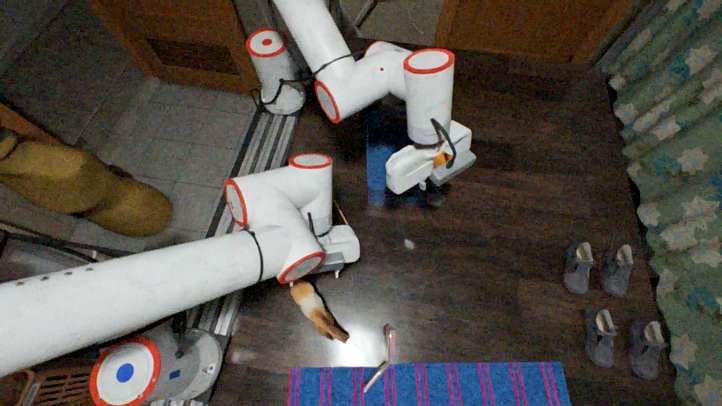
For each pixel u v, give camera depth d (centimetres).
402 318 76.0
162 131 206.4
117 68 231.1
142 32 185.0
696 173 73.9
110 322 27.1
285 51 82.0
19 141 109.5
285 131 96.5
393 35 208.4
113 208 148.3
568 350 72.7
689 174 75.7
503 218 87.1
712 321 64.6
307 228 46.0
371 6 192.5
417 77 45.2
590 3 169.2
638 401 68.2
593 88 107.7
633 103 96.1
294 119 98.4
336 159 95.6
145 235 172.3
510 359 72.0
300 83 98.0
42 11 250.3
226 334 72.2
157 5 165.9
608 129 100.2
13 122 139.4
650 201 84.8
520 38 196.0
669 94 84.2
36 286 24.6
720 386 60.9
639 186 90.6
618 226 85.9
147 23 177.8
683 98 79.8
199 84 219.6
